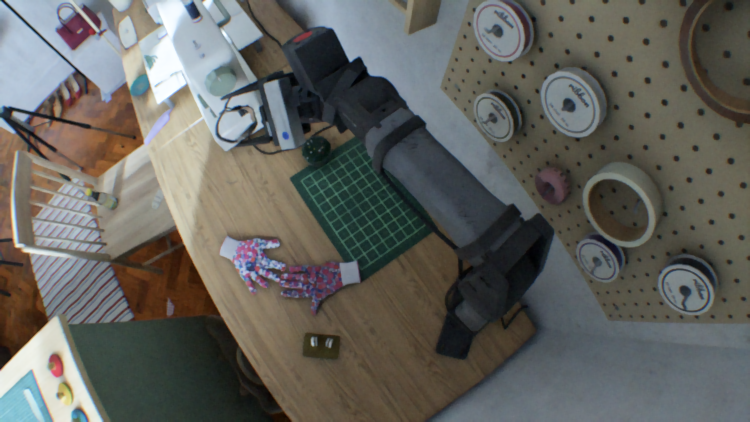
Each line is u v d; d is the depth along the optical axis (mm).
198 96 621
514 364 644
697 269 200
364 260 710
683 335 277
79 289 1386
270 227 730
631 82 208
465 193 291
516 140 420
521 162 439
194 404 858
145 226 1030
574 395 392
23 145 1657
